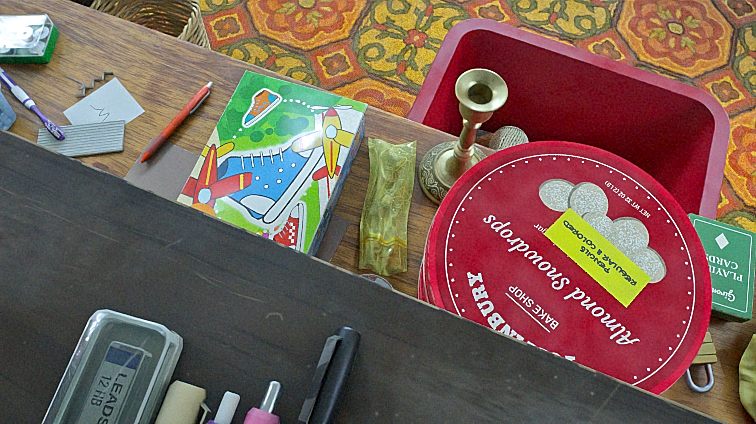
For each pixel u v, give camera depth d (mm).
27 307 180
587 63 954
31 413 167
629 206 482
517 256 462
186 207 195
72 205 195
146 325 165
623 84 961
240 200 565
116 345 167
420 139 670
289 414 168
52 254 188
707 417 169
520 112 1120
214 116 680
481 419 168
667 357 430
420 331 179
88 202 195
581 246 466
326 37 1552
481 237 469
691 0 1628
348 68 1509
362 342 177
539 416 168
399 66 1514
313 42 1544
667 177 1009
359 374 173
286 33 1556
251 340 177
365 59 1522
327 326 179
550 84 1027
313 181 575
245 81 626
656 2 1622
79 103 686
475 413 169
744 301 565
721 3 1625
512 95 1089
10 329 177
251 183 573
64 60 713
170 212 194
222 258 188
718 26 1589
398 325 179
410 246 615
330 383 162
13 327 177
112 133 665
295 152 589
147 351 169
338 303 182
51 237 190
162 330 172
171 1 1189
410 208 633
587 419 168
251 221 555
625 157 1107
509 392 171
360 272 602
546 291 450
